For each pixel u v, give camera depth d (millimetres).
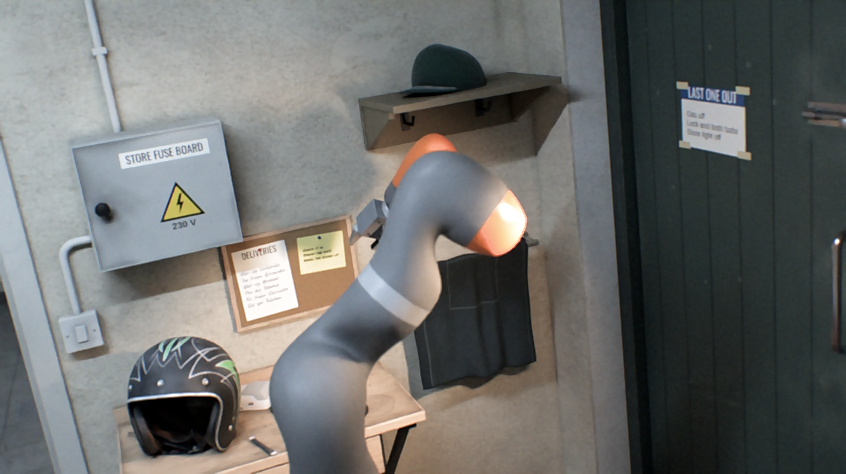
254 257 2185
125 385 2152
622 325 2406
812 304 1758
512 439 2611
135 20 1980
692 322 2158
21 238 1977
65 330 2034
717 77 1879
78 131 1987
